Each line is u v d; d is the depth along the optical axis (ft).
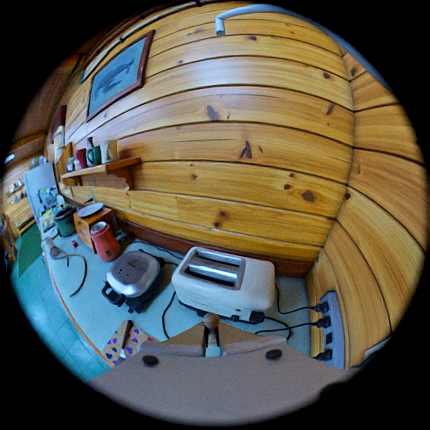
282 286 1.532
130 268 1.348
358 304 0.432
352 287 0.596
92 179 2.264
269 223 1.469
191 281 1.028
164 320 1.111
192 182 1.538
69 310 0.704
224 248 1.813
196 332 0.240
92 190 2.453
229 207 1.538
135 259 1.494
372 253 0.486
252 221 1.526
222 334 0.222
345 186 0.976
